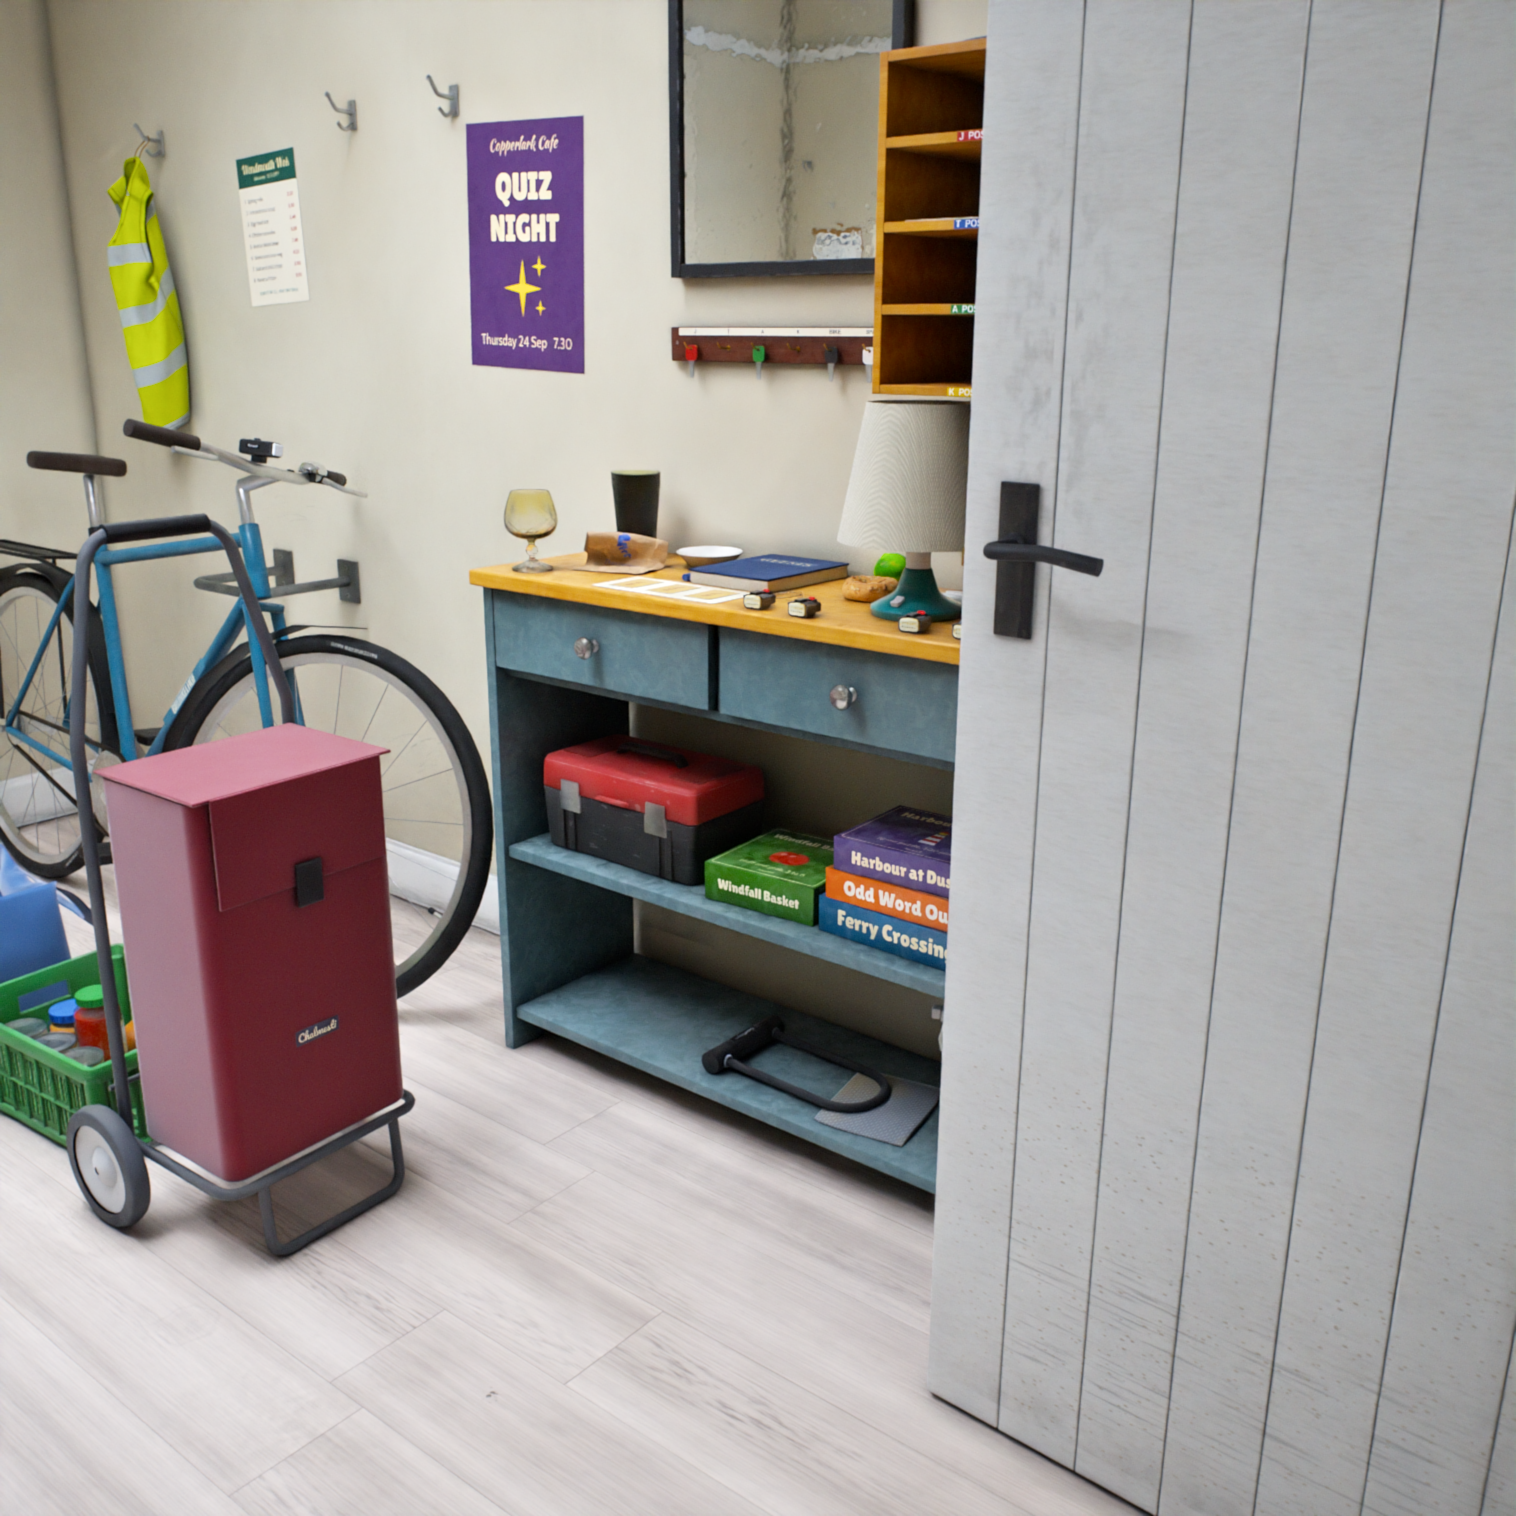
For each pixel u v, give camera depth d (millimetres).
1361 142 1115
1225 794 1304
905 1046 2405
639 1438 1646
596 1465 1606
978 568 1425
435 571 2906
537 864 2401
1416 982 1226
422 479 2869
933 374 1959
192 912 1800
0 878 2681
